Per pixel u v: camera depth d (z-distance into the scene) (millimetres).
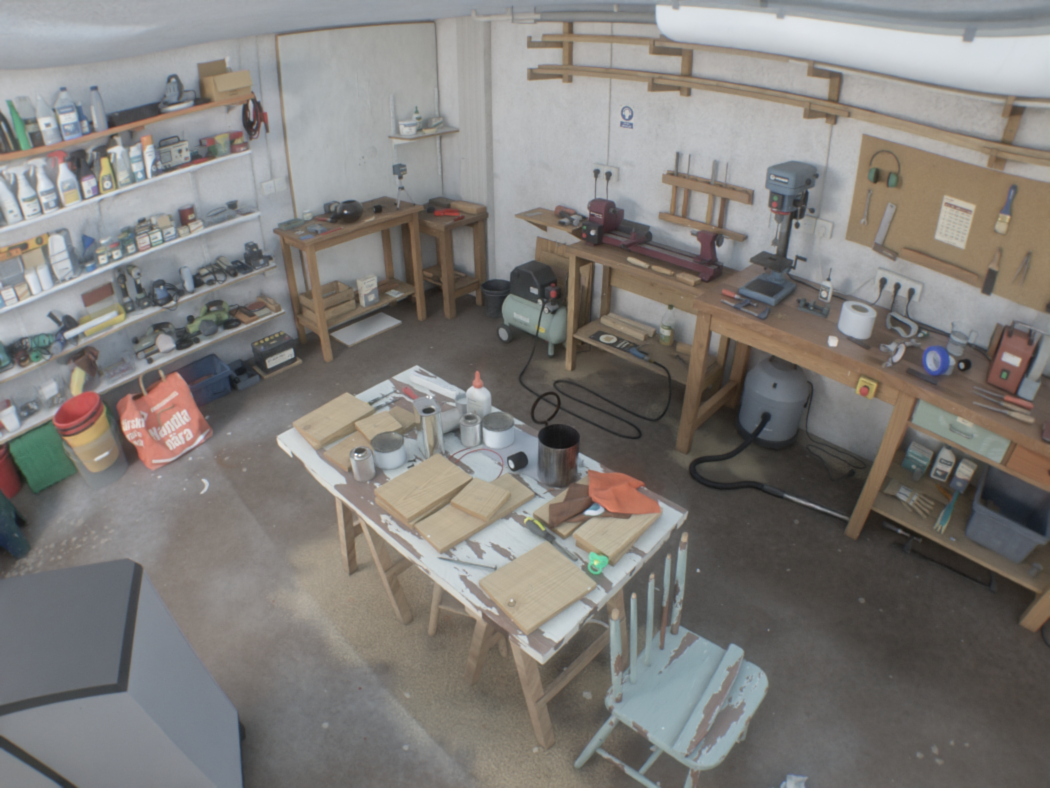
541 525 1591
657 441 3138
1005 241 2010
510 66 3563
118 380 2983
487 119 3842
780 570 2370
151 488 2794
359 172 3925
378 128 3881
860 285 2609
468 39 3602
